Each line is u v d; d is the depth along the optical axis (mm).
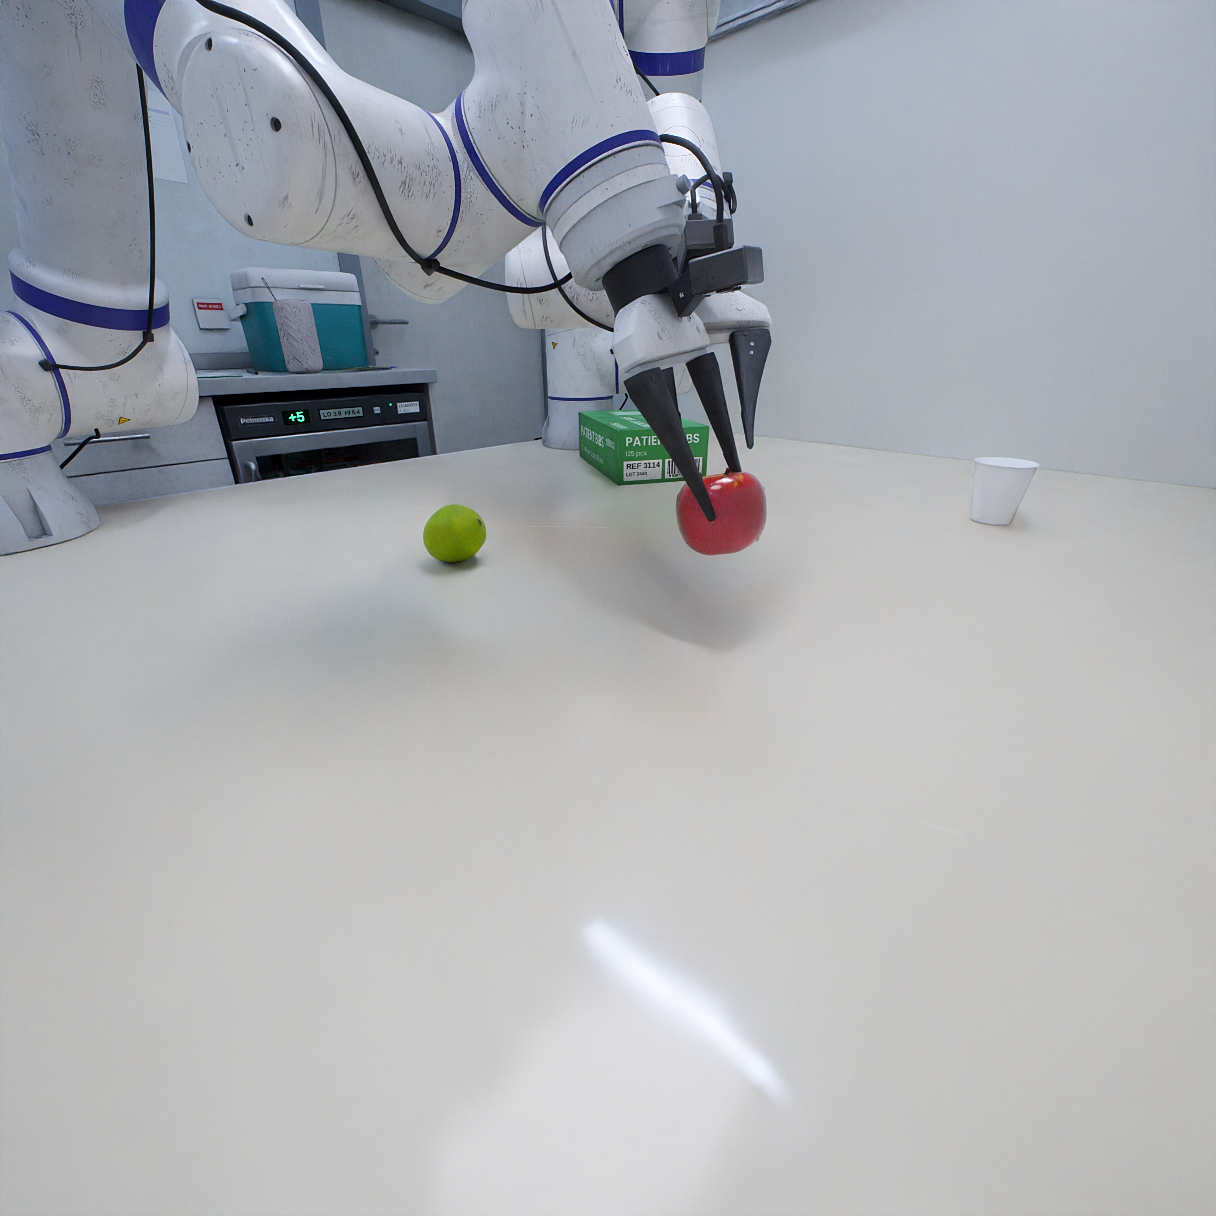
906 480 1053
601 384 1336
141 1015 224
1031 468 756
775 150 1309
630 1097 199
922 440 1274
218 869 286
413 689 432
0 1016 224
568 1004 227
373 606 567
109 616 550
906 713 401
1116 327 1007
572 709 407
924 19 1064
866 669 454
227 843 300
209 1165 183
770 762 355
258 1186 178
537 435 3014
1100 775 343
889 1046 212
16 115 615
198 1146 187
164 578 638
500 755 363
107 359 764
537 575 639
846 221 1251
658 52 904
